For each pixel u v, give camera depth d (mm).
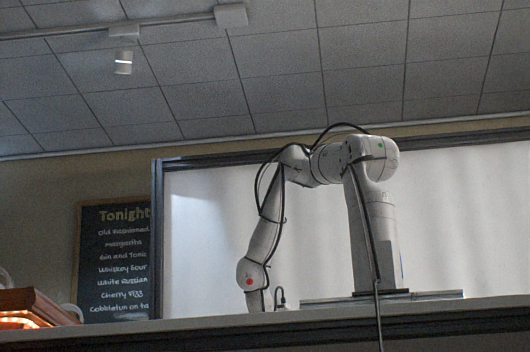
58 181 3941
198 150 3924
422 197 2911
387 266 1545
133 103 3594
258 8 2995
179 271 2902
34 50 3185
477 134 2923
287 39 3188
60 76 3367
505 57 3372
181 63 3314
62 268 3762
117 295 3671
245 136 3904
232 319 1530
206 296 2863
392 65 3394
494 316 1487
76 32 3062
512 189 2878
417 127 3846
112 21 3032
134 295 3663
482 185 2900
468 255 2810
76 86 3448
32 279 3756
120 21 3028
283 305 2308
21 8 2938
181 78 3420
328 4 2990
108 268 3727
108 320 3630
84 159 3973
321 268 2839
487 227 2835
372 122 3851
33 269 3775
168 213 2990
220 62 3319
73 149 3982
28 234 3848
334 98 3628
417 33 3186
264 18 3054
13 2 2902
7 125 3732
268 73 3413
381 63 3376
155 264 2876
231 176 3020
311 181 2061
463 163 2934
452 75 3488
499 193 2885
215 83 3469
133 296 3661
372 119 3824
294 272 2860
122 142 3936
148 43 3172
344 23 3105
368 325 1509
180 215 2986
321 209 2931
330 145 1853
